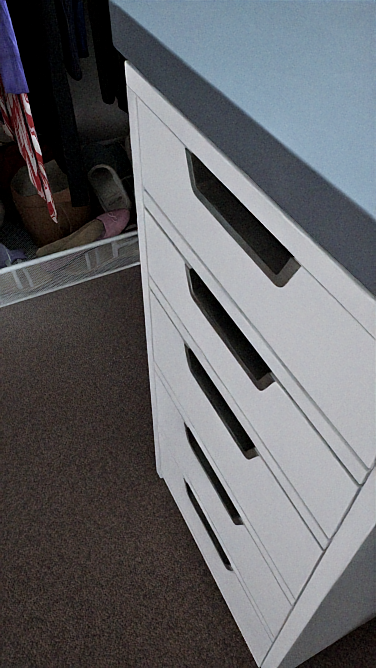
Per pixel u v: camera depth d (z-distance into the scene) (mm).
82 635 773
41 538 864
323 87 310
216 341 445
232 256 360
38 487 923
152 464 954
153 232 499
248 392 418
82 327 1176
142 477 937
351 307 257
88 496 912
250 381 407
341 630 686
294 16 388
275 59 337
